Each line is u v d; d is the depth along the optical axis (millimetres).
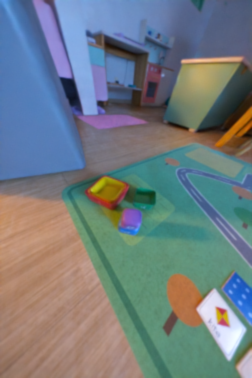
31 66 152
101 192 288
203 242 227
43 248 192
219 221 270
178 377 116
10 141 218
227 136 638
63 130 237
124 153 496
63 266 177
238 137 952
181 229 243
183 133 858
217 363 125
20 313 138
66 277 168
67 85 759
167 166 443
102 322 140
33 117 199
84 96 861
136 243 211
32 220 227
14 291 151
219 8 1631
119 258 190
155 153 531
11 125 198
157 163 453
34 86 168
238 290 173
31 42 139
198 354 128
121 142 588
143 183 348
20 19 125
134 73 1648
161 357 124
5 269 167
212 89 688
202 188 361
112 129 741
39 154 262
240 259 210
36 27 170
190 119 871
